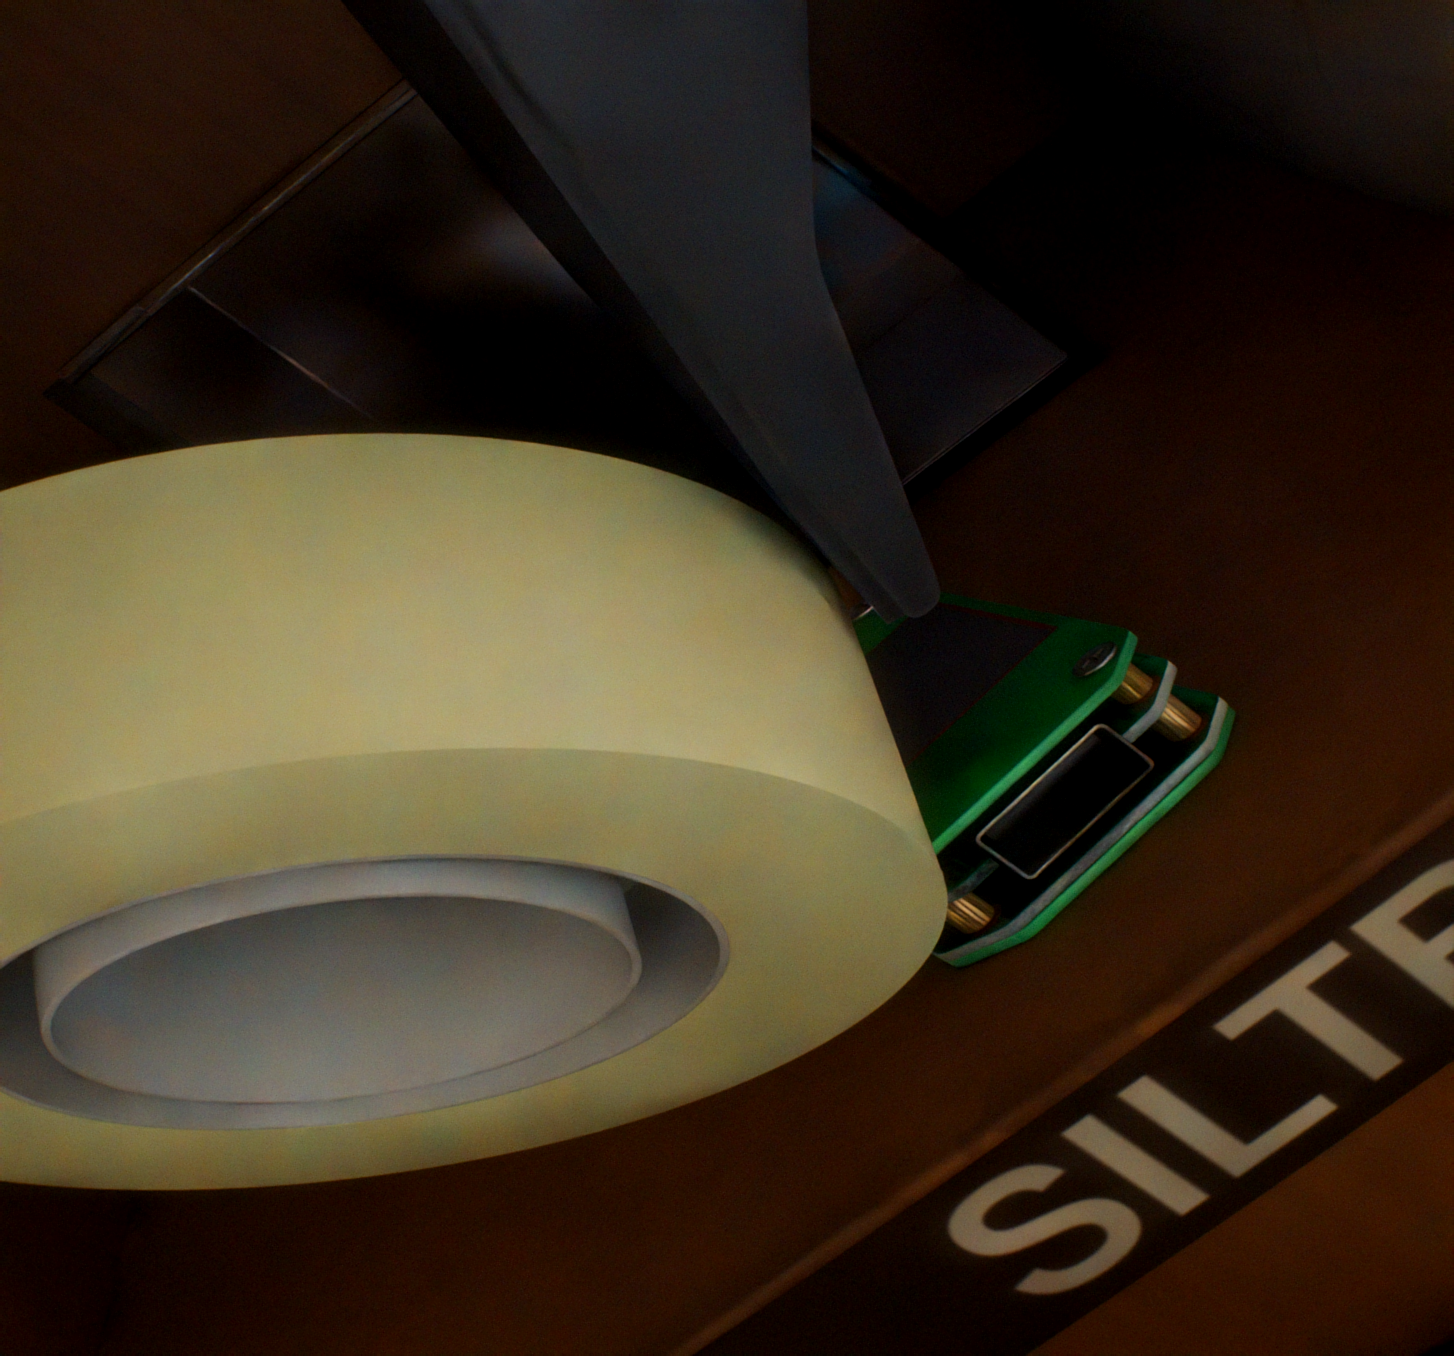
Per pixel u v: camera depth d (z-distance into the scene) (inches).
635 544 4.57
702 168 3.98
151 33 15.52
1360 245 10.39
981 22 15.87
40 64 15.54
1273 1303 7.05
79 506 4.39
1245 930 6.71
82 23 15.46
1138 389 10.89
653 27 3.73
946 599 8.98
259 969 5.56
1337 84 9.75
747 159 4.00
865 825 4.65
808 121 4.01
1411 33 8.34
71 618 4.26
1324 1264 7.01
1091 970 7.12
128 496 4.38
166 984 5.42
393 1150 5.76
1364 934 6.62
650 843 4.56
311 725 4.11
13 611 4.30
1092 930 7.30
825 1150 7.34
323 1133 5.58
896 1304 6.93
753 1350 6.96
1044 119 16.12
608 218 4.01
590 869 4.61
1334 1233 6.97
